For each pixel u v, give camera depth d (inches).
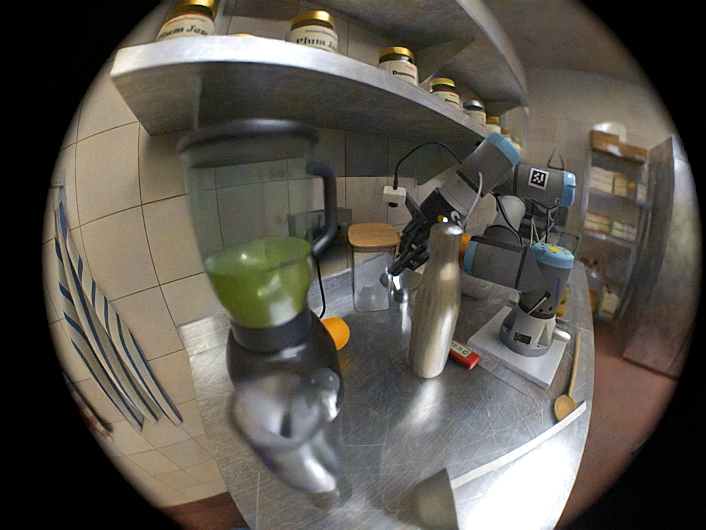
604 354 46.07
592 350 13.09
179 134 10.08
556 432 7.41
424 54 21.25
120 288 9.10
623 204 51.58
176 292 12.73
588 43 25.14
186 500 11.42
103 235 7.52
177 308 12.94
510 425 9.35
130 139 7.38
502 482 6.08
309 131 6.65
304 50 5.91
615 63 23.94
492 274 15.56
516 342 14.43
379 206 25.27
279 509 5.17
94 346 6.07
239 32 9.35
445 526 3.64
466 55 20.76
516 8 28.29
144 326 10.85
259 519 4.31
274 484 6.45
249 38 4.41
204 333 14.36
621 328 48.71
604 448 18.11
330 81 7.87
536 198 12.78
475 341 16.37
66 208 4.31
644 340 32.60
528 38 41.64
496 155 10.92
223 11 7.19
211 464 15.73
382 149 23.22
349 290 24.56
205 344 14.52
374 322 20.18
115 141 6.46
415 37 18.39
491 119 24.02
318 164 9.86
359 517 5.36
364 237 15.86
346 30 15.08
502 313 19.75
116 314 8.50
